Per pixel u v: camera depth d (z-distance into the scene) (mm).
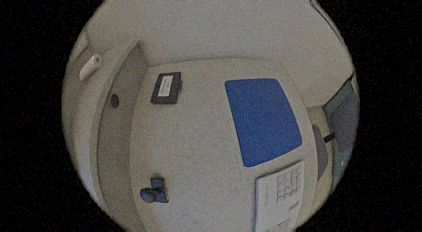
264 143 217
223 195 168
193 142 224
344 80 441
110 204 51
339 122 291
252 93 281
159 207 141
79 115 92
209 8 220
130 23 195
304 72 465
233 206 152
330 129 899
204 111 259
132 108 247
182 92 285
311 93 703
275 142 216
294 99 280
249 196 162
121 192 110
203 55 383
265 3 183
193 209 149
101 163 94
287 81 317
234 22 266
